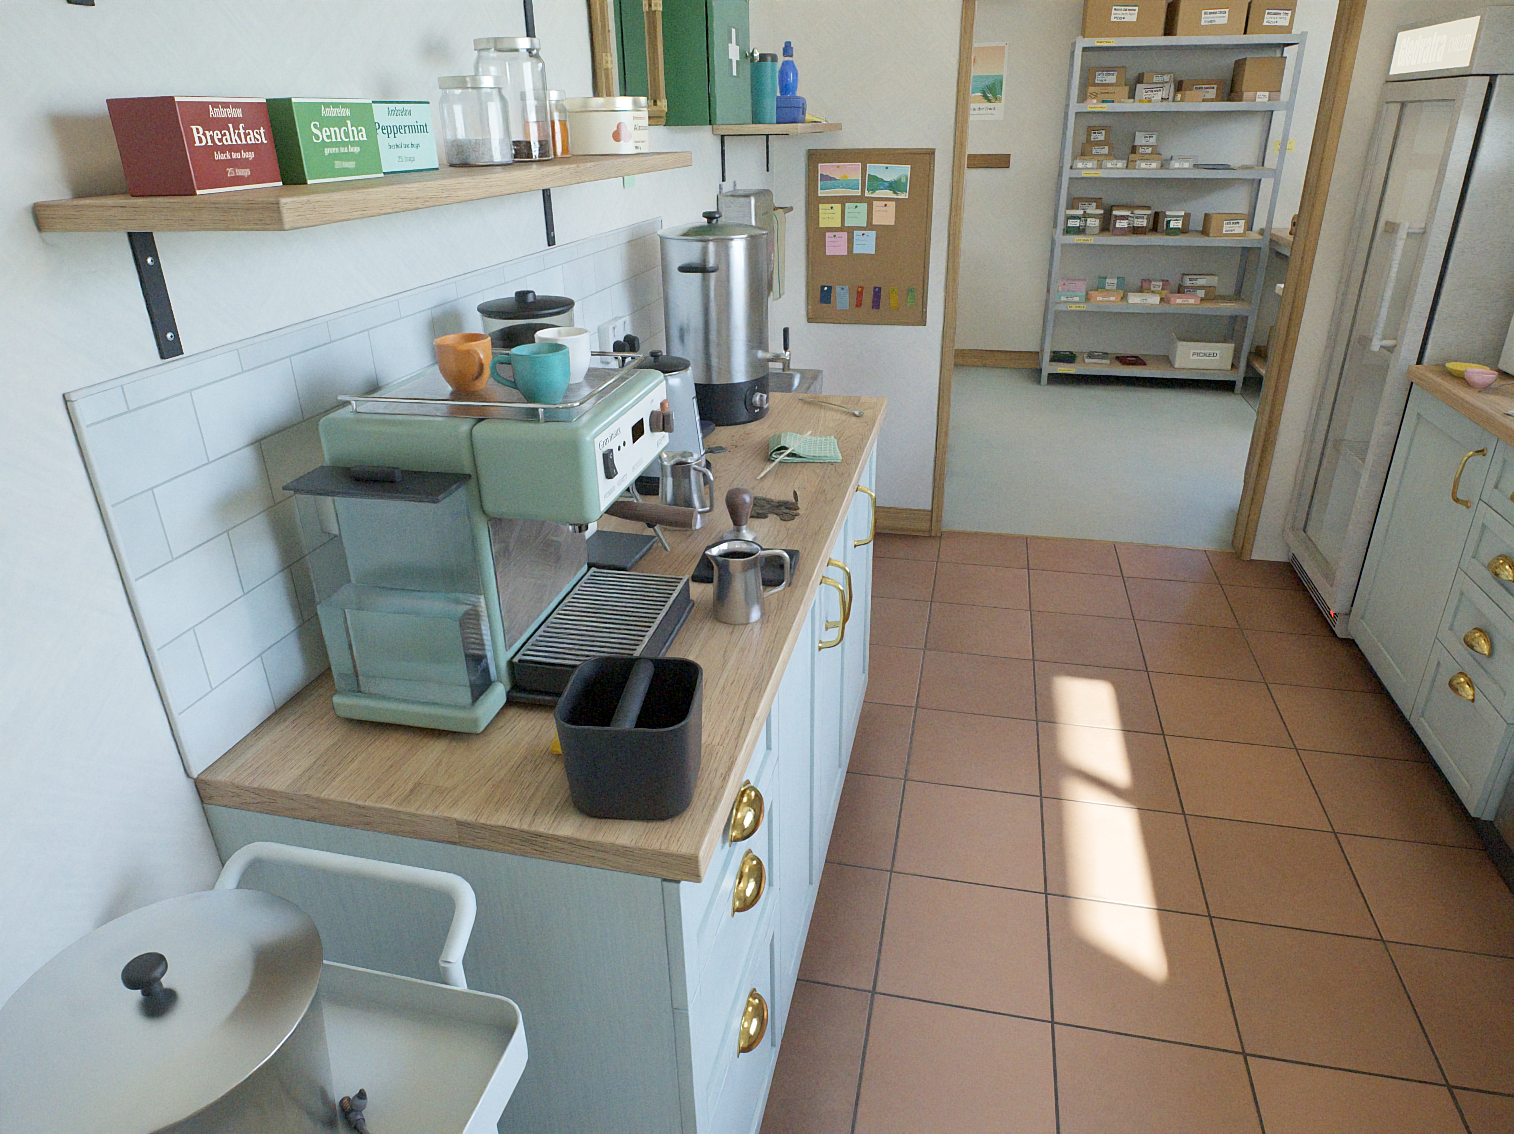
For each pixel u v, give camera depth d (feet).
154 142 2.495
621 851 2.899
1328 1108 5.131
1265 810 7.381
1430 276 8.107
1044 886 6.709
